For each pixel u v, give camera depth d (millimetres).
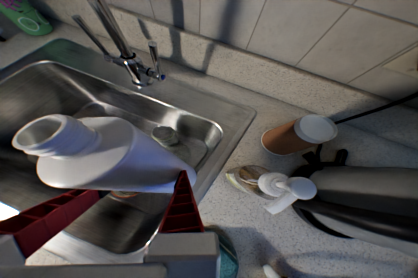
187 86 364
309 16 203
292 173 307
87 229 266
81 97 500
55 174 62
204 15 256
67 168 62
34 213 75
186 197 89
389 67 220
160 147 100
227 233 258
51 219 70
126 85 353
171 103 344
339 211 143
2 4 318
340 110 325
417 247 140
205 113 341
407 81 231
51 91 421
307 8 196
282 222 271
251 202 280
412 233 101
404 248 153
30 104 398
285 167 310
